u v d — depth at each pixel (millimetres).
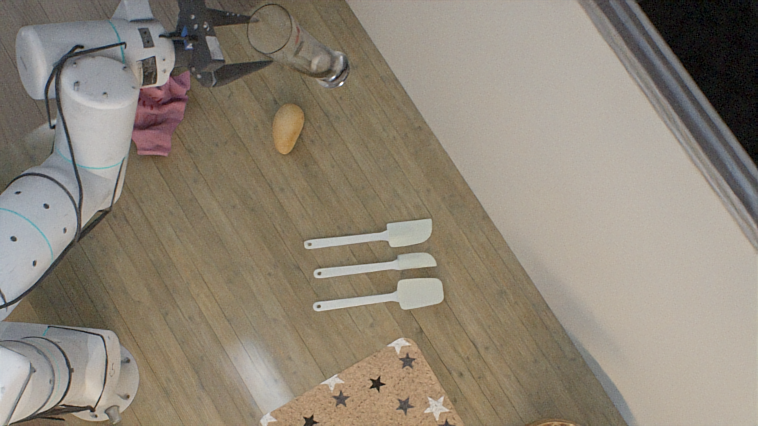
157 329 1820
